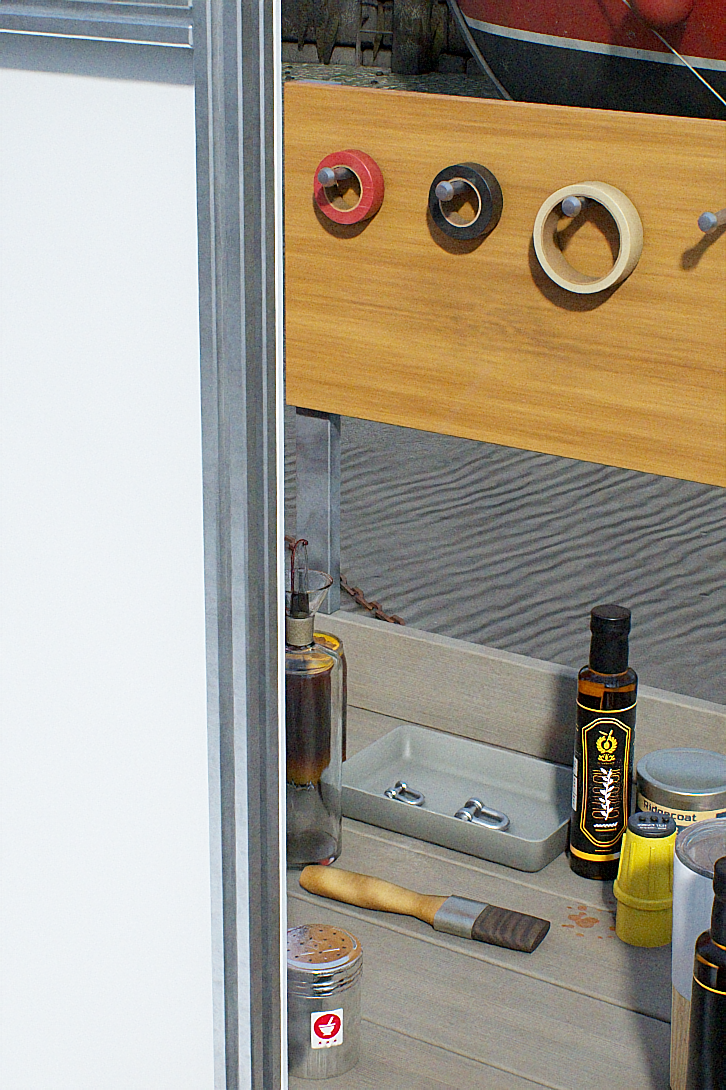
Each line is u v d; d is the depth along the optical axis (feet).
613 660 5.495
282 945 4.033
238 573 3.694
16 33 3.752
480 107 5.832
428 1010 5.076
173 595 3.928
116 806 4.172
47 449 3.999
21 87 3.781
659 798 5.576
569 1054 4.902
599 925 5.461
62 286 3.862
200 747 4.000
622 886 5.350
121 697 4.078
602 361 5.846
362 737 6.543
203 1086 4.264
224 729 3.830
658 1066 4.858
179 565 3.898
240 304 3.523
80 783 4.210
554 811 6.052
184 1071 4.282
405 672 6.598
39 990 4.460
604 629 5.468
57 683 4.165
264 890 3.962
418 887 5.644
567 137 5.711
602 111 5.647
